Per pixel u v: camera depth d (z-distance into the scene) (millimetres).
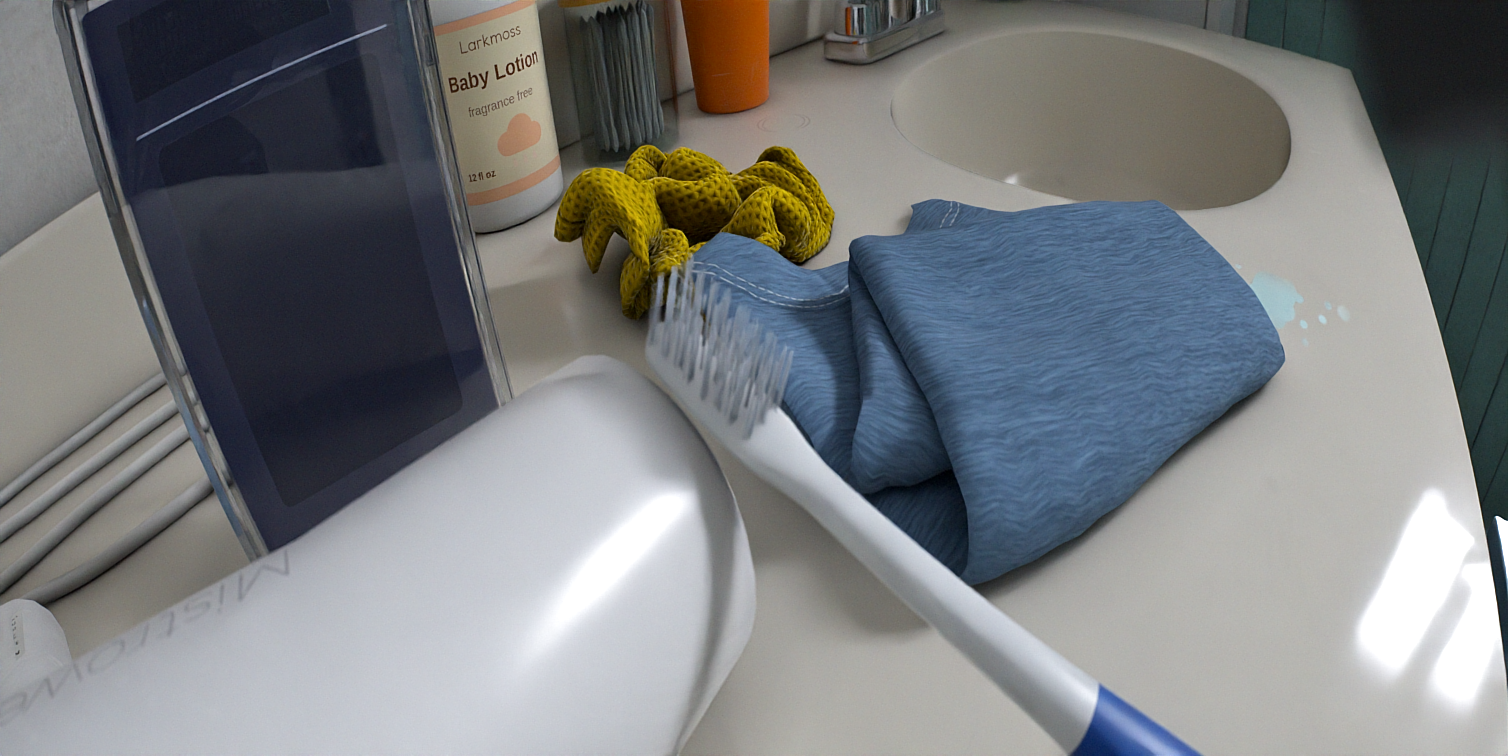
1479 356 786
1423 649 109
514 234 339
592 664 85
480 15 297
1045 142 678
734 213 273
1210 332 180
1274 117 453
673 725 99
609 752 85
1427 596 119
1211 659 126
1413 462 153
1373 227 272
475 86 309
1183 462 173
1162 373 168
